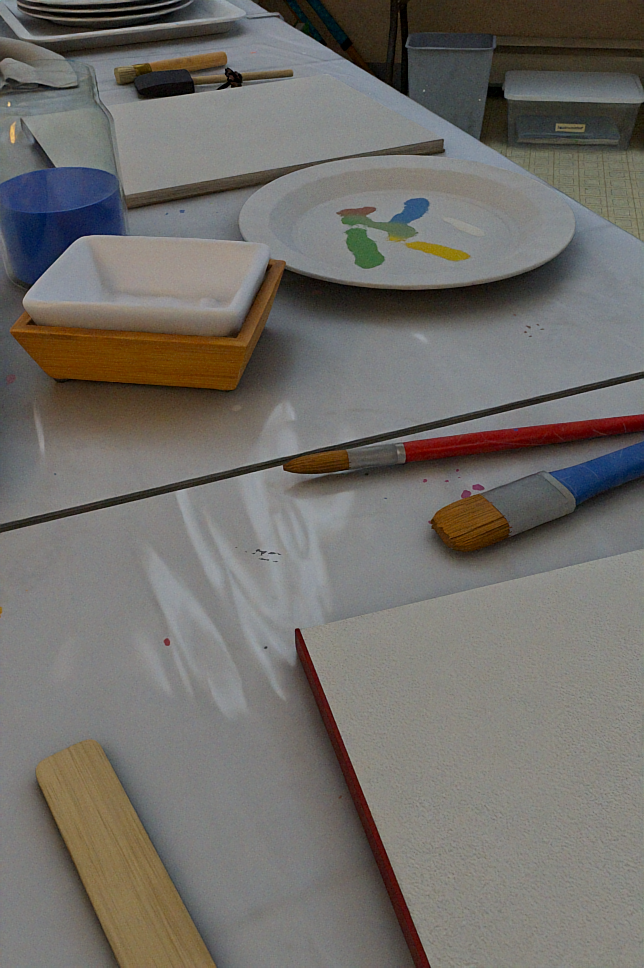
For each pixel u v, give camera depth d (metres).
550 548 0.388
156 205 0.697
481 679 0.321
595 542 0.391
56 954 0.260
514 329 0.537
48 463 0.442
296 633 0.339
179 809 0.295
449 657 0.329
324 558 0.386
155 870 0.273
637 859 0.267
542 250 0.582
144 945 0.256
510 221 0.649
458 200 0.684
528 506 0.393
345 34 3.358
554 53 3.273
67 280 0.503
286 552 0.389
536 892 0.260
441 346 0.523
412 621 0.343
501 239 0.628
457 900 0.259
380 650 0.332
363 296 0.572
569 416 0.465
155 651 0.347
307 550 0.390
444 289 0.579
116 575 0.380
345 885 0.274
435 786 0.288
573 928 0.252
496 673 0.322
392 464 0.432
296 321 0.549
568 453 0.441
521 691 0.316
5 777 0.305
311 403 0.479
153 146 0.771
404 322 0.545
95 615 0.363
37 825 0.292
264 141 0.776
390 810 0.281
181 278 0.526
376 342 0.527
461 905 0.258
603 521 0.401
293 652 0.346
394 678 0.322
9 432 0.463
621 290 0.574
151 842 0.281
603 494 0.416
